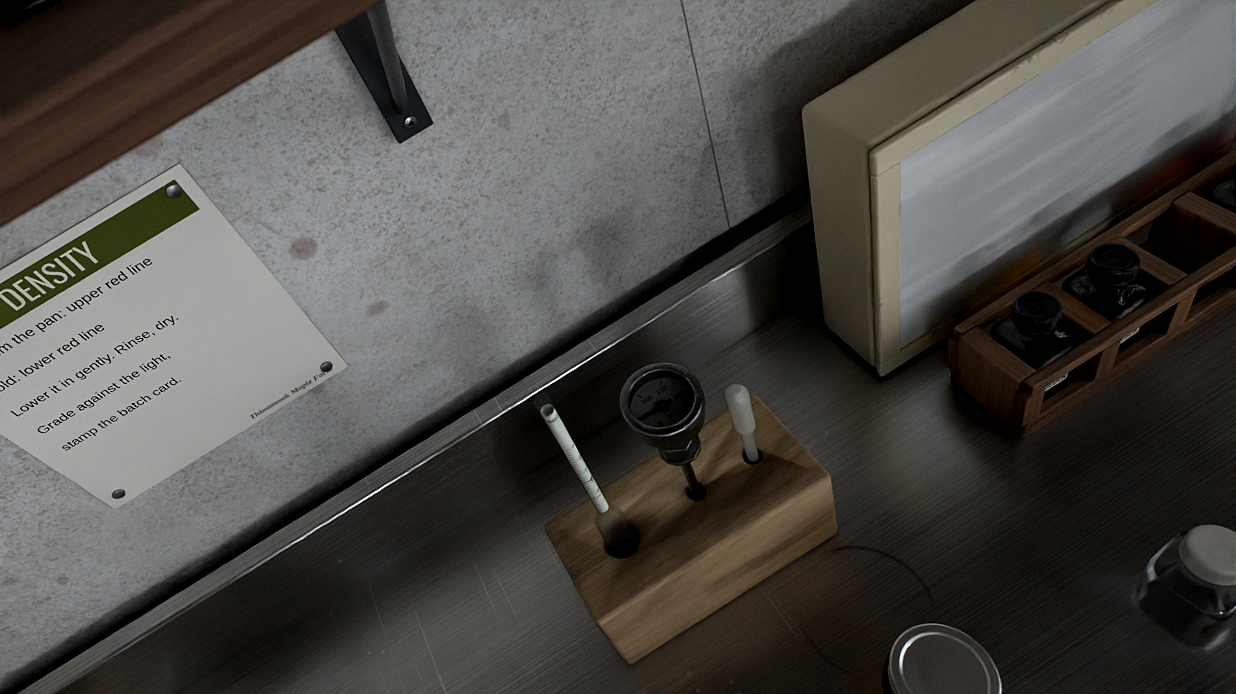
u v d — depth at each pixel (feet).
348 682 1.976
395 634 2.012
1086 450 1.717
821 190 1.721
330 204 1.593
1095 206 1.909
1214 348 1.755
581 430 2.147
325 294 1.716
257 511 2.027
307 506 2.090
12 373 1.529
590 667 1.796
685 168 1.916
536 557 2.008
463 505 2.135
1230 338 1.757
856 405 1.963
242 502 1.986
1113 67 1.612
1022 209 1.790
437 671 1.914
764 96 1.881
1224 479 1.595
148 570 1.996
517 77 1.592
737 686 1.668
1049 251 1.949
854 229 1.685
